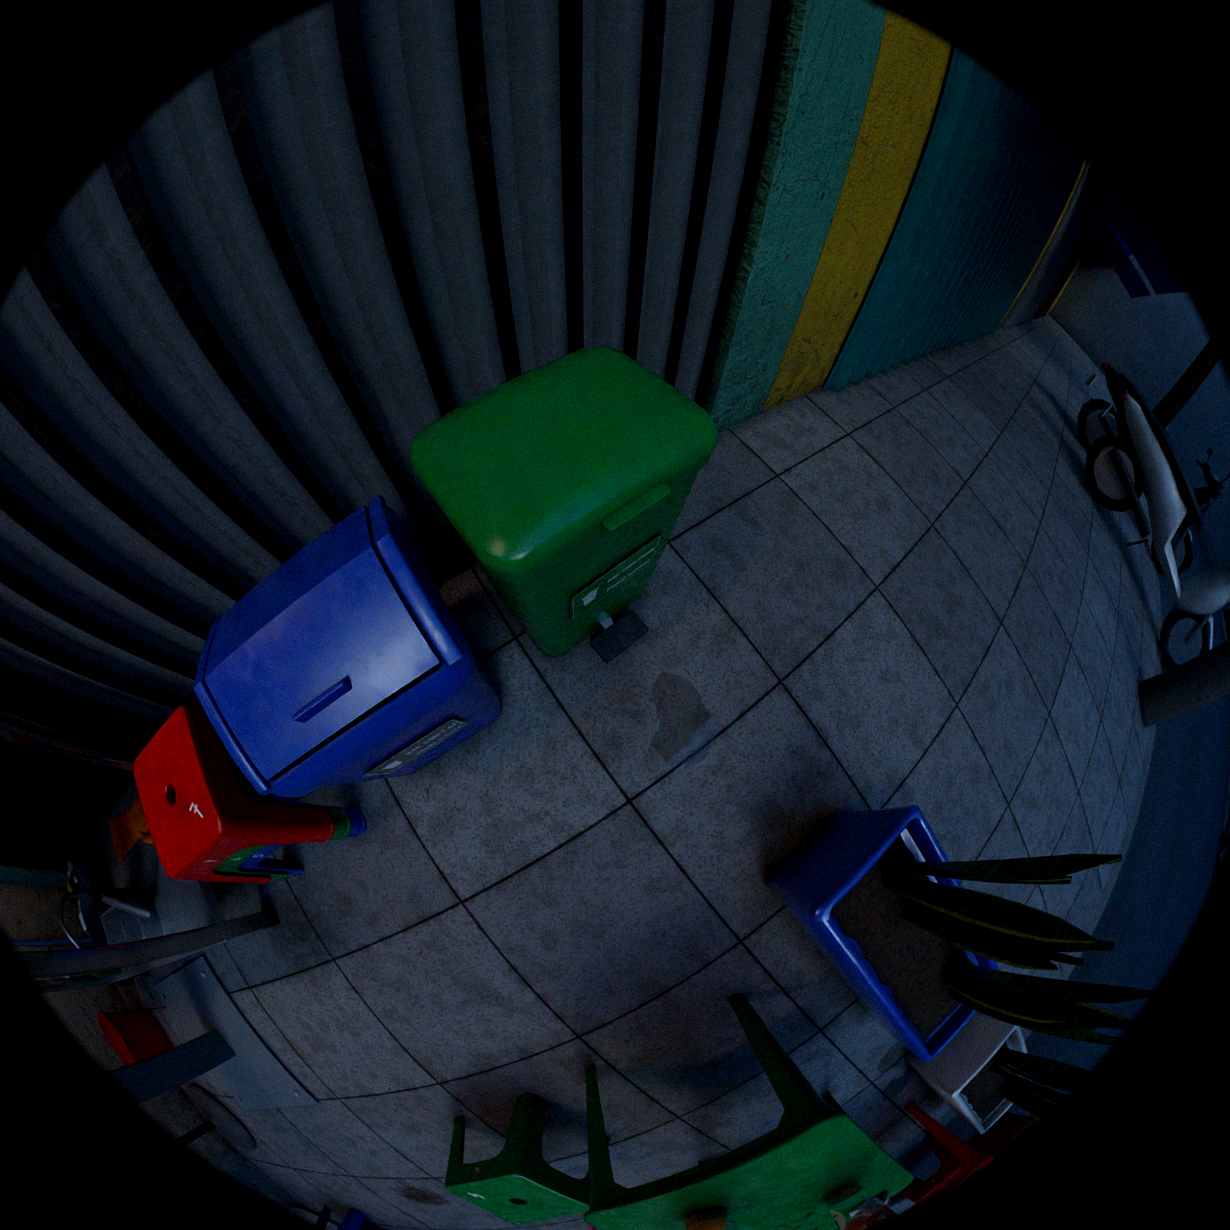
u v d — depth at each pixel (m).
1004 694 0.818
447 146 0.224
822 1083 0.449
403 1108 0.415
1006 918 0.229
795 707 0.823
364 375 0.466
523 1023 0.568
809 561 0.949
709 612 0.897
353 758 0.413
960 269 0.802
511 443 0.434
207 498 0.396
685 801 0.757
